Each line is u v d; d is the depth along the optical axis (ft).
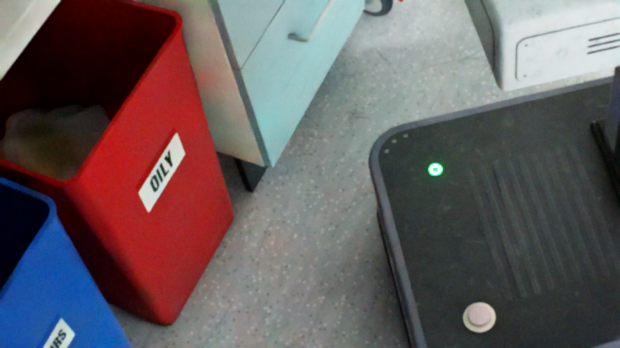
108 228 4.750
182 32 5.047
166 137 4.992
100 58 5.446
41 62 5.825
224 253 6.082
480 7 2.495
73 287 4.598
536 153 5.113
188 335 5.807
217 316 5.848
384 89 6.584
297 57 5.720
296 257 5.986
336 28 6.129
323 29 5.945
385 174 5.193
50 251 4.307
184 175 5.329
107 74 5.558
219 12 4.744
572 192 4.945
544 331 4.560
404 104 6.490
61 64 5.724
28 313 4.290
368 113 6.495
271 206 6.217
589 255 4.737
